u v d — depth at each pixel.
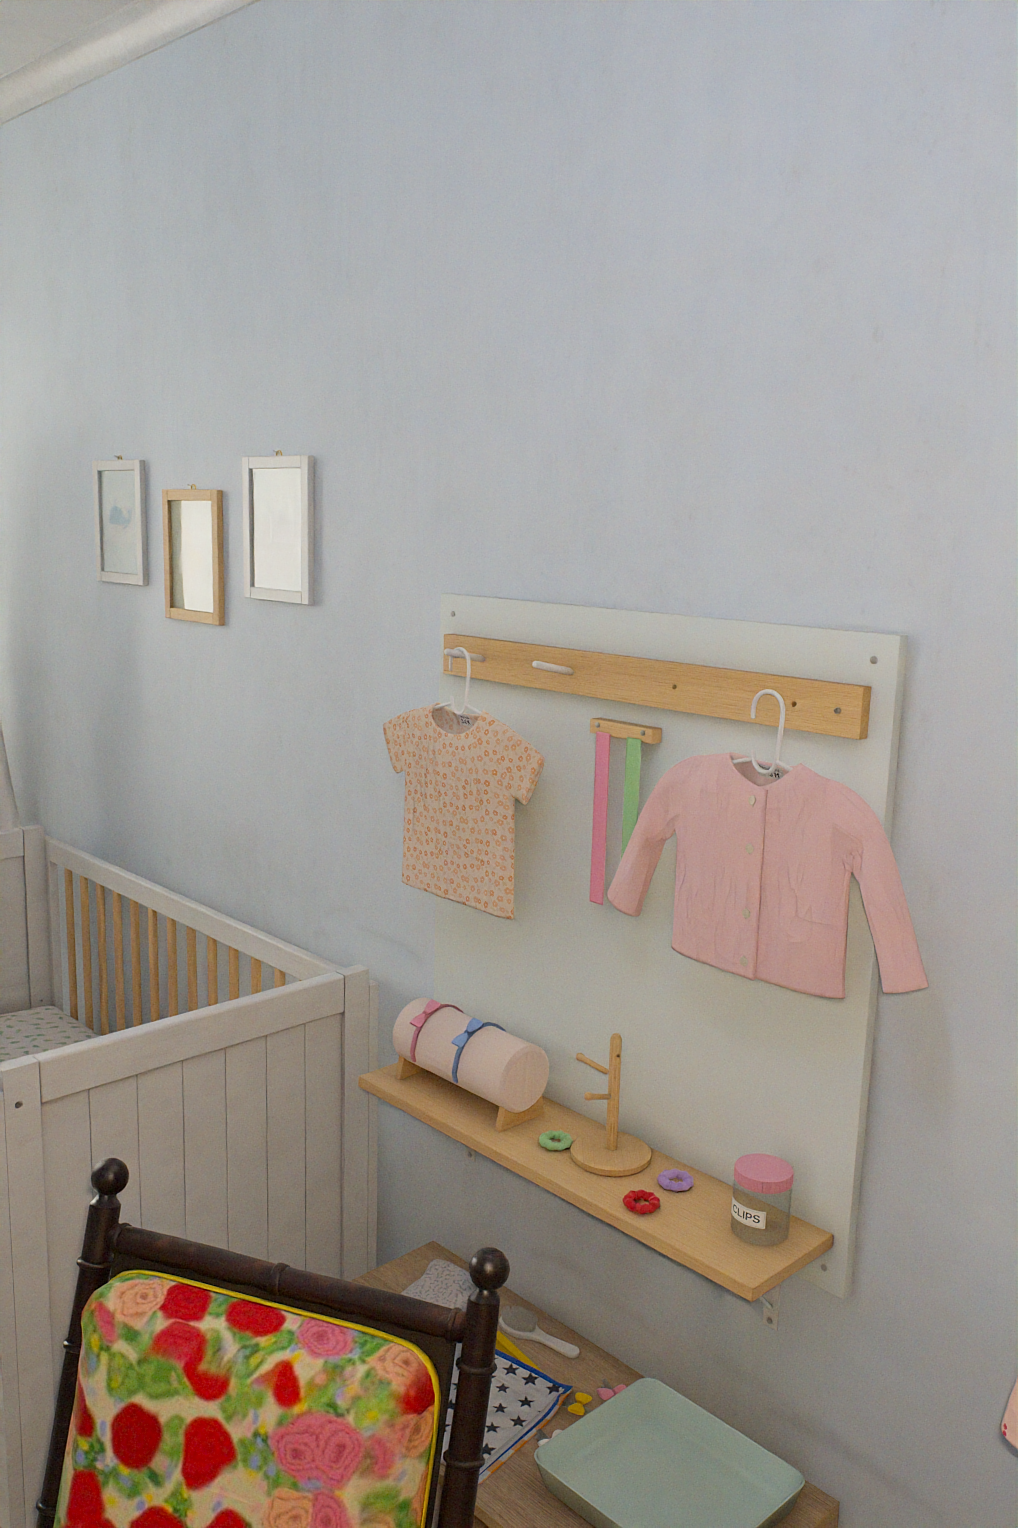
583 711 1.778
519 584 1.895
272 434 2.310
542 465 1.834
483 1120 1.844
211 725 2.578
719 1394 1.789
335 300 2.135
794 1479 1.625
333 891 2.333
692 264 1.608
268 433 2.318
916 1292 1.541
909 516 1.434
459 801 1.869
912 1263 1.540
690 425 1.638
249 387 2.346
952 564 1.404
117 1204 1.402
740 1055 1.647
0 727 3.350
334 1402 1.194
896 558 1.451
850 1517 1.650
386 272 2.033
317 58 2.097
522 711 1.867
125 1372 1.267
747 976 1.516
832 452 1.495
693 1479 1.661
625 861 1.626
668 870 1.699
